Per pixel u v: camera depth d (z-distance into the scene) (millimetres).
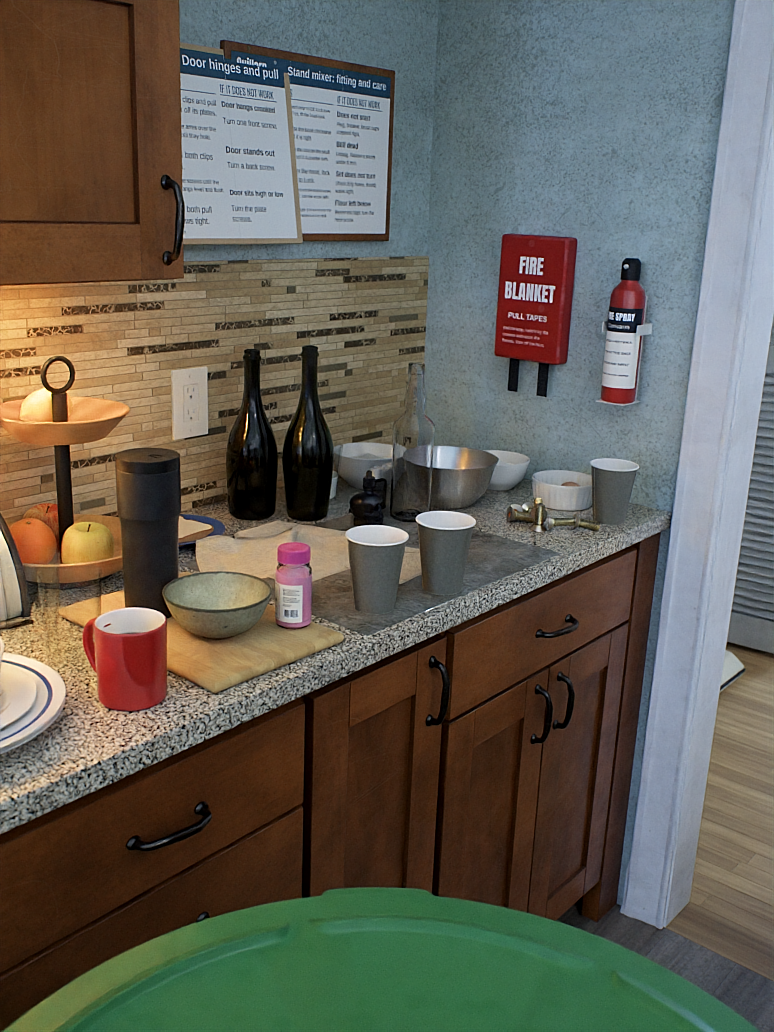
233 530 1823
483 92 2132
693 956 2163
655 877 2223
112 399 1747
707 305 1894
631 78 1924
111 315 1710
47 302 1617
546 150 2066
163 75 1319
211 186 1766
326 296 2083
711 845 2545
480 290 2233
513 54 2071
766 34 1746
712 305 1892
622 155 1965
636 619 2066
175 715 1171
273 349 2005
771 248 1884
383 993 851
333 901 960
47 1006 824
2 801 995
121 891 1163
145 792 1158
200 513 1913
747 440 1998
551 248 2057
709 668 2109
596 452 2127
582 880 2143
